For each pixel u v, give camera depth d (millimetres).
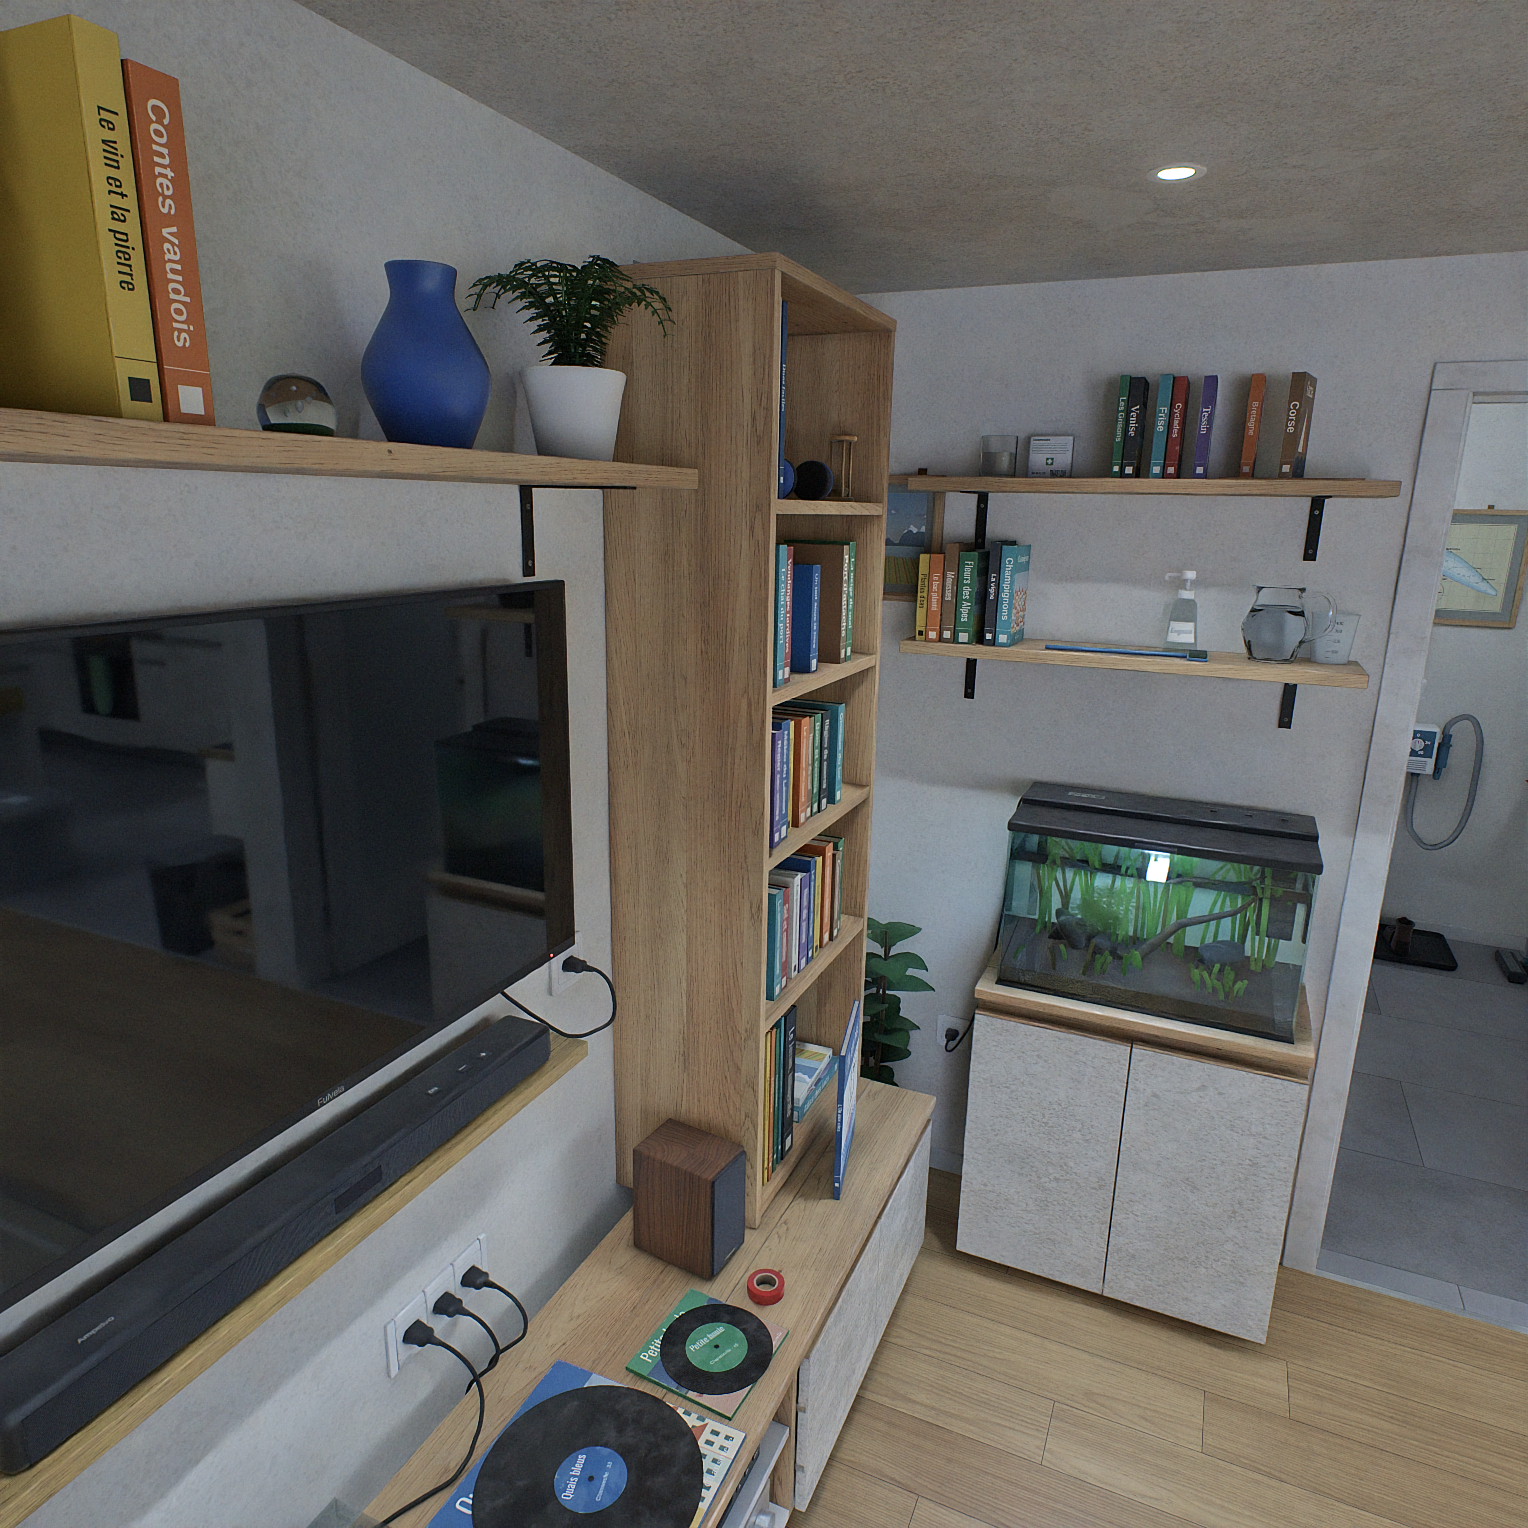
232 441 799
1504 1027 3693
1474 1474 1957
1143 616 2310
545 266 1238
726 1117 1821
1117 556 2305
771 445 1515
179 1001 973
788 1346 1593
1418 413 2021
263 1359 1222
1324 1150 2391
